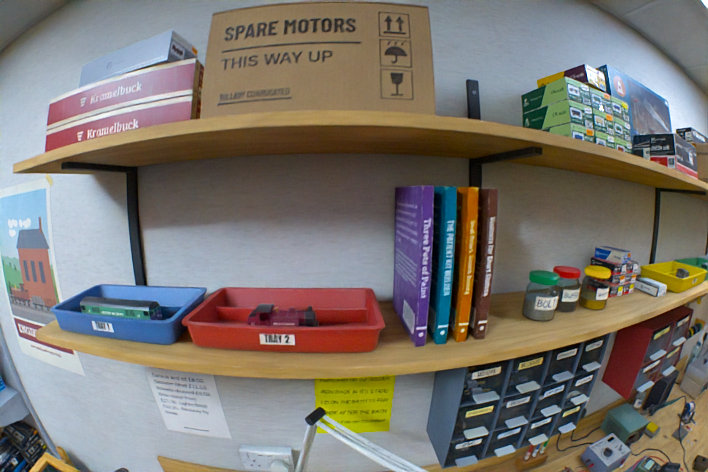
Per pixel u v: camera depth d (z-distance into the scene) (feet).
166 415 2.085
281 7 1.003
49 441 2.039
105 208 1.774
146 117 1.222
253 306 1.817
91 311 1.295
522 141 1.150
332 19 1.025
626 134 1.381
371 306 1.594
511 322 1.577
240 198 1.860
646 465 1.432
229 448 2.188
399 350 1.357
